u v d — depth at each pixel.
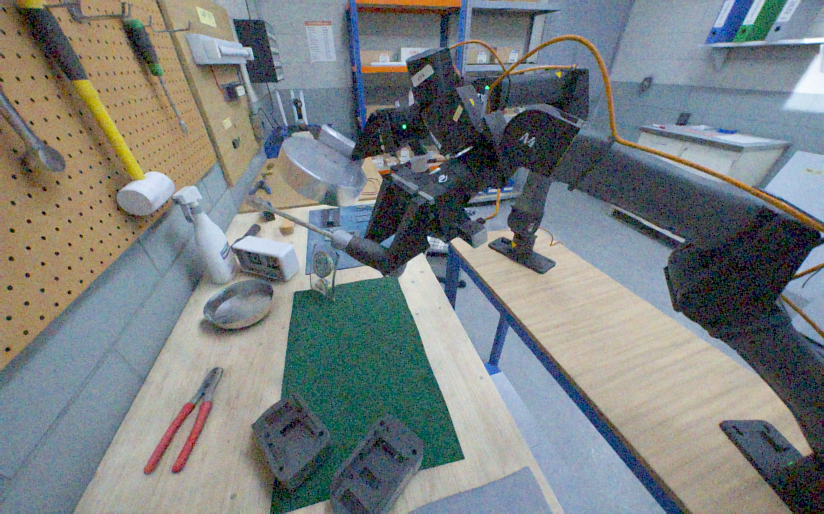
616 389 0.497
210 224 0.722
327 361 0.572
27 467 0.347
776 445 0.408
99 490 0.406
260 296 0.722
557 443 1.259
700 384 0.503
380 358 0.578
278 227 1.049
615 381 0.509
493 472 0.420
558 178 0.310
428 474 0.418
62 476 0.383
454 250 0.892
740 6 2.081
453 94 0.322
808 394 0.293
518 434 0.462
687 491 0.379
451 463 0.430
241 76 1.436
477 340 1.726
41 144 0.369
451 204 0.355
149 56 0.643
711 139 2.142
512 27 2.786
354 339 0.618
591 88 3.340
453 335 0.630
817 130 1.948
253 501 0.394
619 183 0.286
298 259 0.877
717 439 0.431
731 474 0.394
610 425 0.456
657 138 2.500
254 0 2.234
